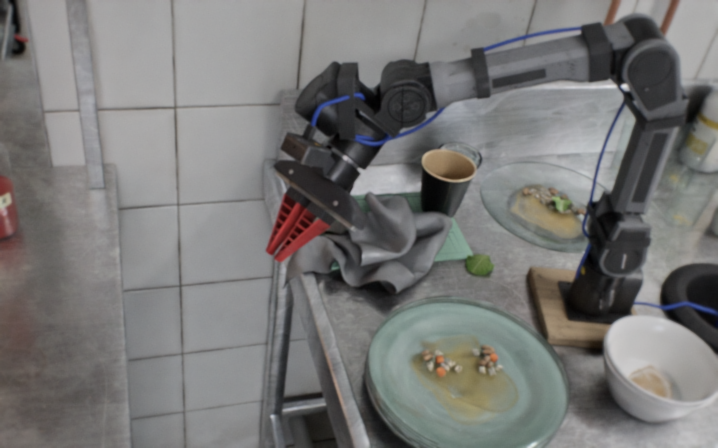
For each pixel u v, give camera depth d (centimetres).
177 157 127.2
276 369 159.7
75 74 105.6
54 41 109.1
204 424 176.1
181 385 165.1
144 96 118.4
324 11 117.2
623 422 97.3
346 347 101.7
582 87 137.8
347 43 121.9
